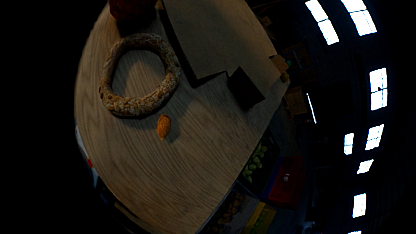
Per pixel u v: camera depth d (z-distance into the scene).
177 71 0.111
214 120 0.159
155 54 0.097
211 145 0.144
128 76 0.066
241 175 0.652
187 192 0.093
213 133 0.152
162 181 0.075
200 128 0.138
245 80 0.172
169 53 0.101
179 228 0.055
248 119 0.223
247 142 0.204
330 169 4.790
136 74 0.076
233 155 0.170
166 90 0.096
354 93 5.418
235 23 0.272
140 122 0.076
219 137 0.158
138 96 0.078
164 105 0.104
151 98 0.080
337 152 6.149
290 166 1.014
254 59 0.301
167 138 0.099
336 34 4.402
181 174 0.097
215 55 0.180
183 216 0.071
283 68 0.405
